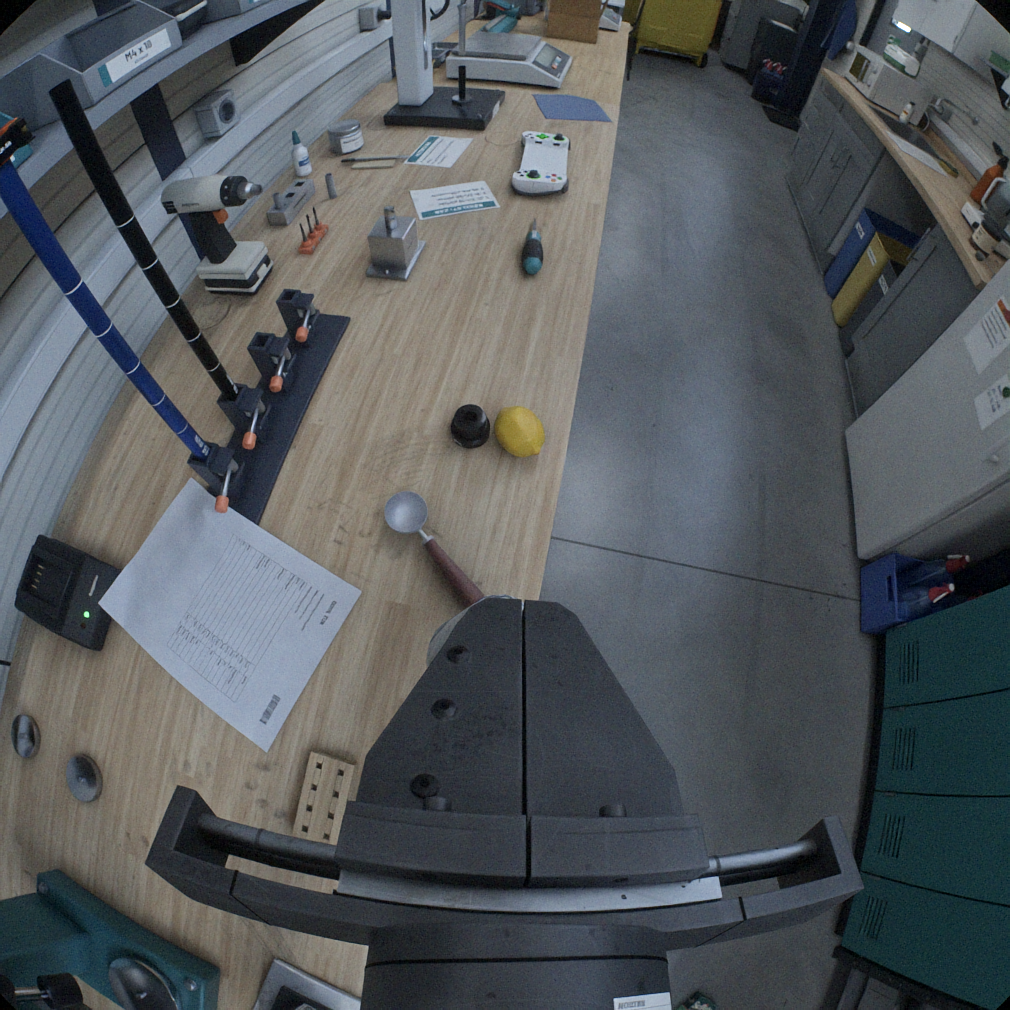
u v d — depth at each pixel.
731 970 1.004
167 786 0.430
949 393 1.088
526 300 0.707
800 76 2.903
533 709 0.114
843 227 1.852
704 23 3.018
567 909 0.073
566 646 0.133
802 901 0.069
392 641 0.514
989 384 0.911
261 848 0.080
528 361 0.661
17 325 0.448
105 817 0.401
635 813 0.091
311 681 0.492
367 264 0.730
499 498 0.582
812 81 2.853
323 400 0.625
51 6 0.212
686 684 1.367
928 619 1.138
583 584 1.474
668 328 1.888
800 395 1.805
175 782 0.433
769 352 1.883
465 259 0.739
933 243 1.172
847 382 1.861
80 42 0.254
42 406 0.540
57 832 0.379
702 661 1.395
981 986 0.389
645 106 2.859
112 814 0.405
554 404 0.635
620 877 0.074
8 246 0.381
